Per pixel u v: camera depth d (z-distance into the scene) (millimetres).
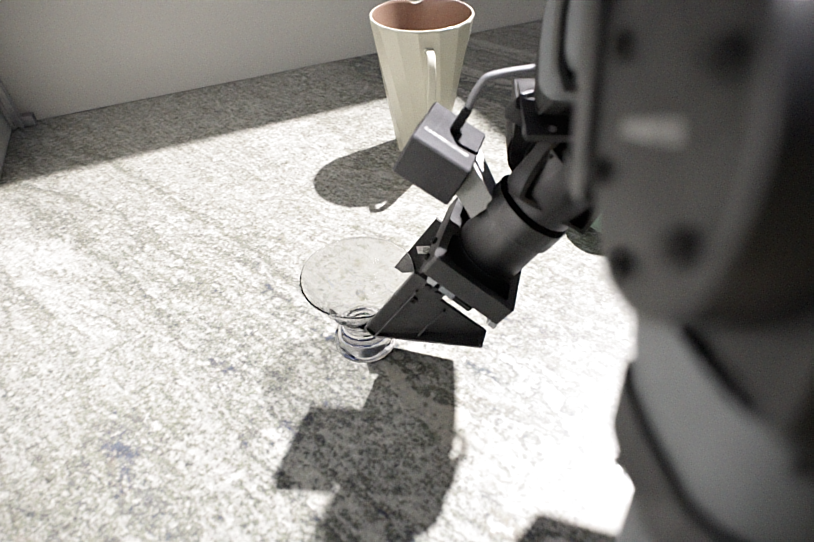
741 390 80
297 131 858
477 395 483
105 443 460
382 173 758
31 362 528
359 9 1020
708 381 85
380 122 870
